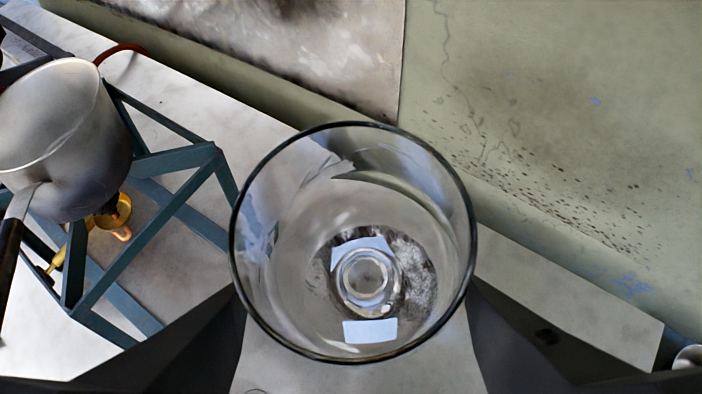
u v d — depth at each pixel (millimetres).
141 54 825
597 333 481
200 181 430
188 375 85
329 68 604
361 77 581
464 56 463
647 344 466
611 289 593
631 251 514
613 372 70
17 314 506
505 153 535
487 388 105
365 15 494
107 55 743
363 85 591
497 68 449
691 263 456
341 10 509
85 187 355
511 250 548
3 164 359
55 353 479
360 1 482
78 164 336
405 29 482
